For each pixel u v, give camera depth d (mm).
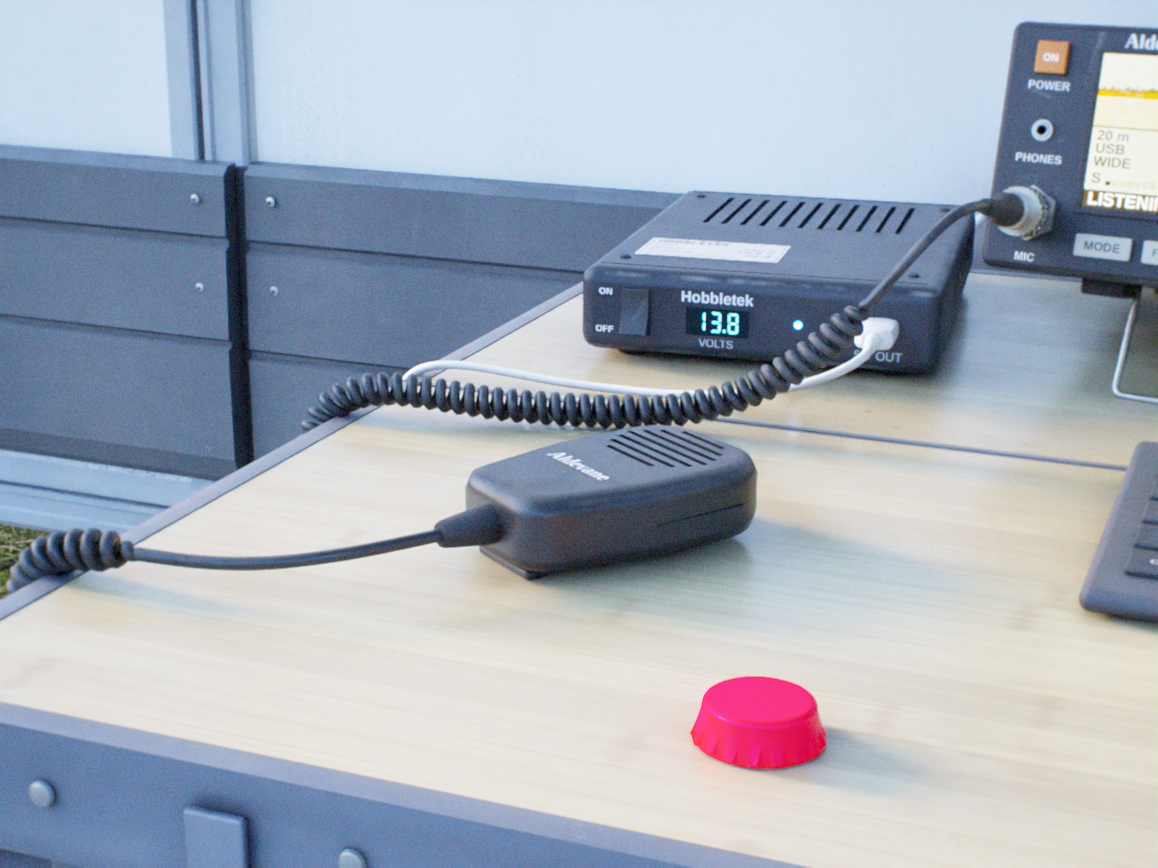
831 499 602
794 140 1128
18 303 1347
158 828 433
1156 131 681
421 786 412
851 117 1111
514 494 526
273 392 1299
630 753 428
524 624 500
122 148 1299
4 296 1351
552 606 513
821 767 423
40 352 1351
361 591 522
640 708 451
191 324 1296
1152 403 714
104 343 1327
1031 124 706
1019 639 494
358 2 1211
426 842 404
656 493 532
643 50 1148
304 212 1253
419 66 1208
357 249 1245
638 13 1143
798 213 877
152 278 1298
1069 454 650
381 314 1250
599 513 524
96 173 1294
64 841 444
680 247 796
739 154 1144
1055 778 419
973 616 509
